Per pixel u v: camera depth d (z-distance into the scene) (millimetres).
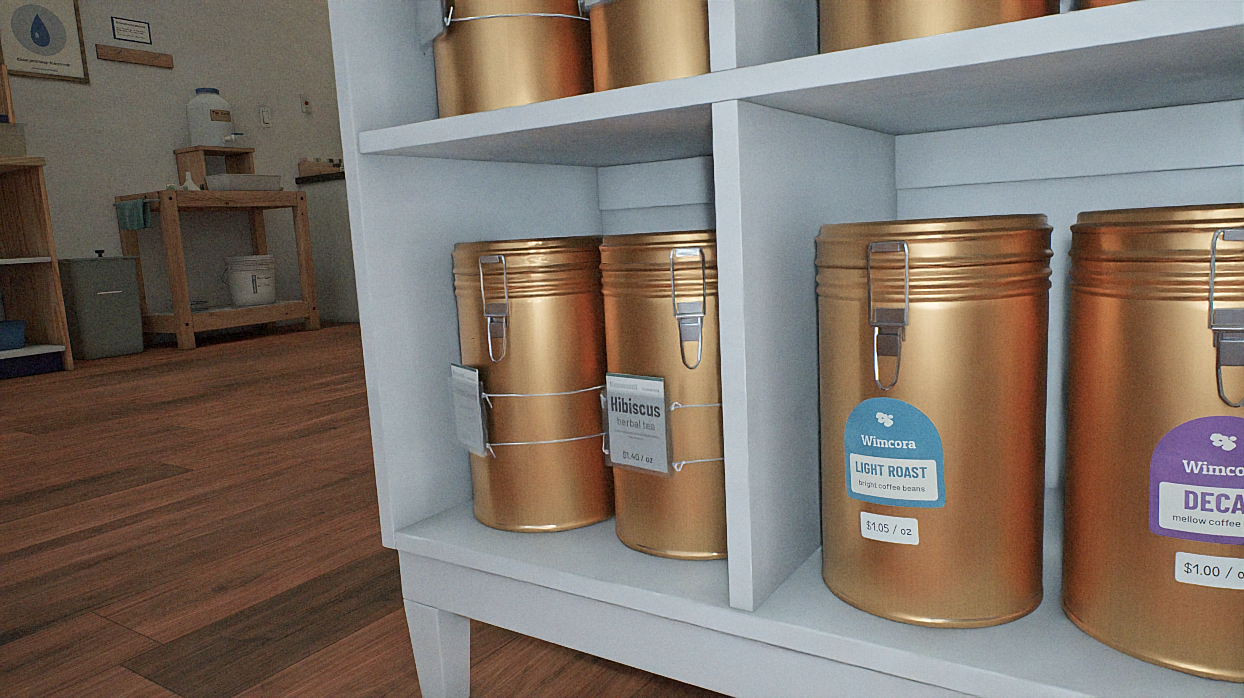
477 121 658
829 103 579
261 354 3729
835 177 694
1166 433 471
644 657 655
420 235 805
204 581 1196
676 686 856
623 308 680
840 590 599
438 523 806
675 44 623
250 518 1465
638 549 707
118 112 4216
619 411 692
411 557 797
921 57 467
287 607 1094
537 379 744
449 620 806
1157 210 463
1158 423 474
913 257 519
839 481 586
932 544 543
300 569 1221
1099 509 513
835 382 579
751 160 555
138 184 4311
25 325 3705
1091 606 527
